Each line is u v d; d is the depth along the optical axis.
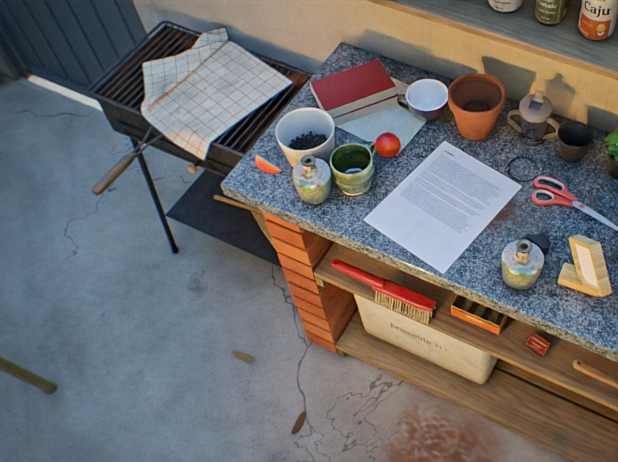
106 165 2.773
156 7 2.180
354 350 2.232
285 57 2.071
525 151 1.671
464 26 1.366
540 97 1.613
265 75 1.957
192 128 1.842
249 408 2.197
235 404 2.205
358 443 2.130
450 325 1.806
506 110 1.749
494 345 1.772
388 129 1.711
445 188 1.607
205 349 2.314
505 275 1.423
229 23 2.073
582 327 1.403
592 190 1.602
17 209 2.653
